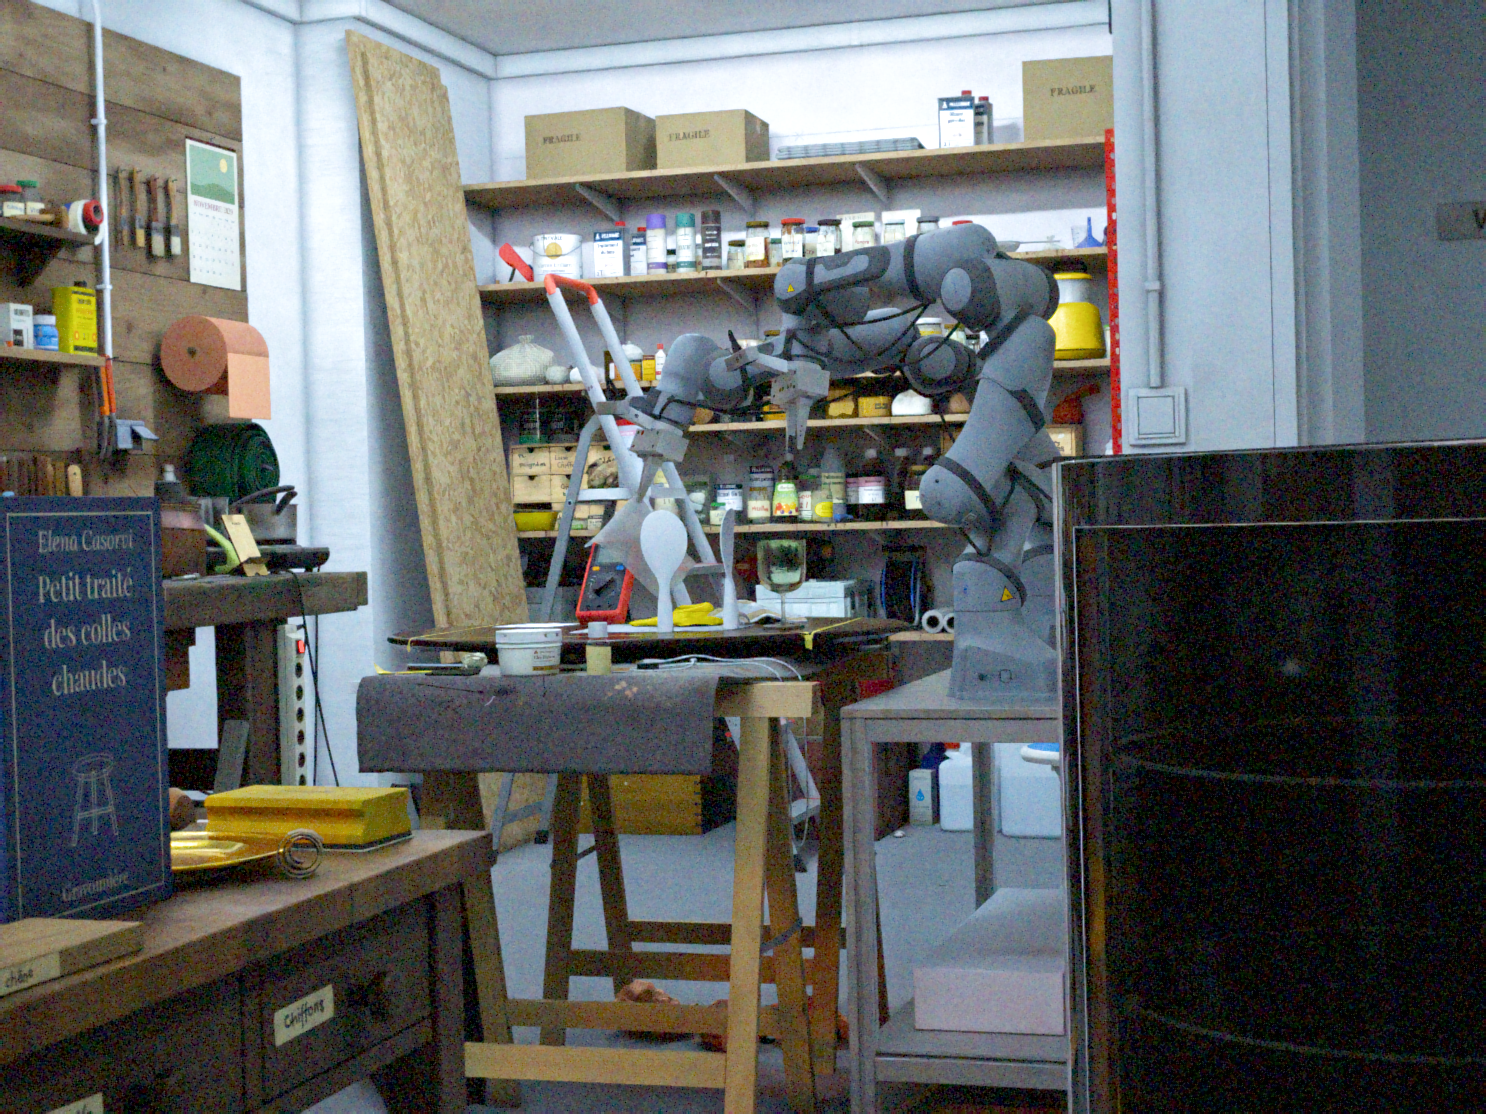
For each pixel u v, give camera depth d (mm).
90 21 5681
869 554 7309
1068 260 6791
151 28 5958
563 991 4112
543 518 7209
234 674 5199
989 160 6899
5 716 1148
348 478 6716
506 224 7654
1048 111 6695
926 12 7134
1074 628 1450
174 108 6022
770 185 7294
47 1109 1074
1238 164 3087
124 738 1255
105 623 1239
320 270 6727
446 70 7311
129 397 5779
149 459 5864
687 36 7392
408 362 6632
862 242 6868
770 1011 3586
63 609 1200
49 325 5252
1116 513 1389
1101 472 1403
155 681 1287
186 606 4893
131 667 1263
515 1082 3753
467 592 6735
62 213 5258
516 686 3348
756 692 3402
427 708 3377
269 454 6156
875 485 7085
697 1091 3841
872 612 7260
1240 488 1309
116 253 5735
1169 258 3118
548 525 7217
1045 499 3672
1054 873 6030
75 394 5545
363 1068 1396
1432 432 4376
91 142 5637
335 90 6697
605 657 3382
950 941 3828
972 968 3597
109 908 1237
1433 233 4366
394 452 6874
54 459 5452
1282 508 1294
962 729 3427
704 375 4106
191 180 6089
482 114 7590
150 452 5869
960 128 6794
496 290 7205
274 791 1517
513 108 7636
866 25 7225
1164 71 3113
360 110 6598
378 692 3411
